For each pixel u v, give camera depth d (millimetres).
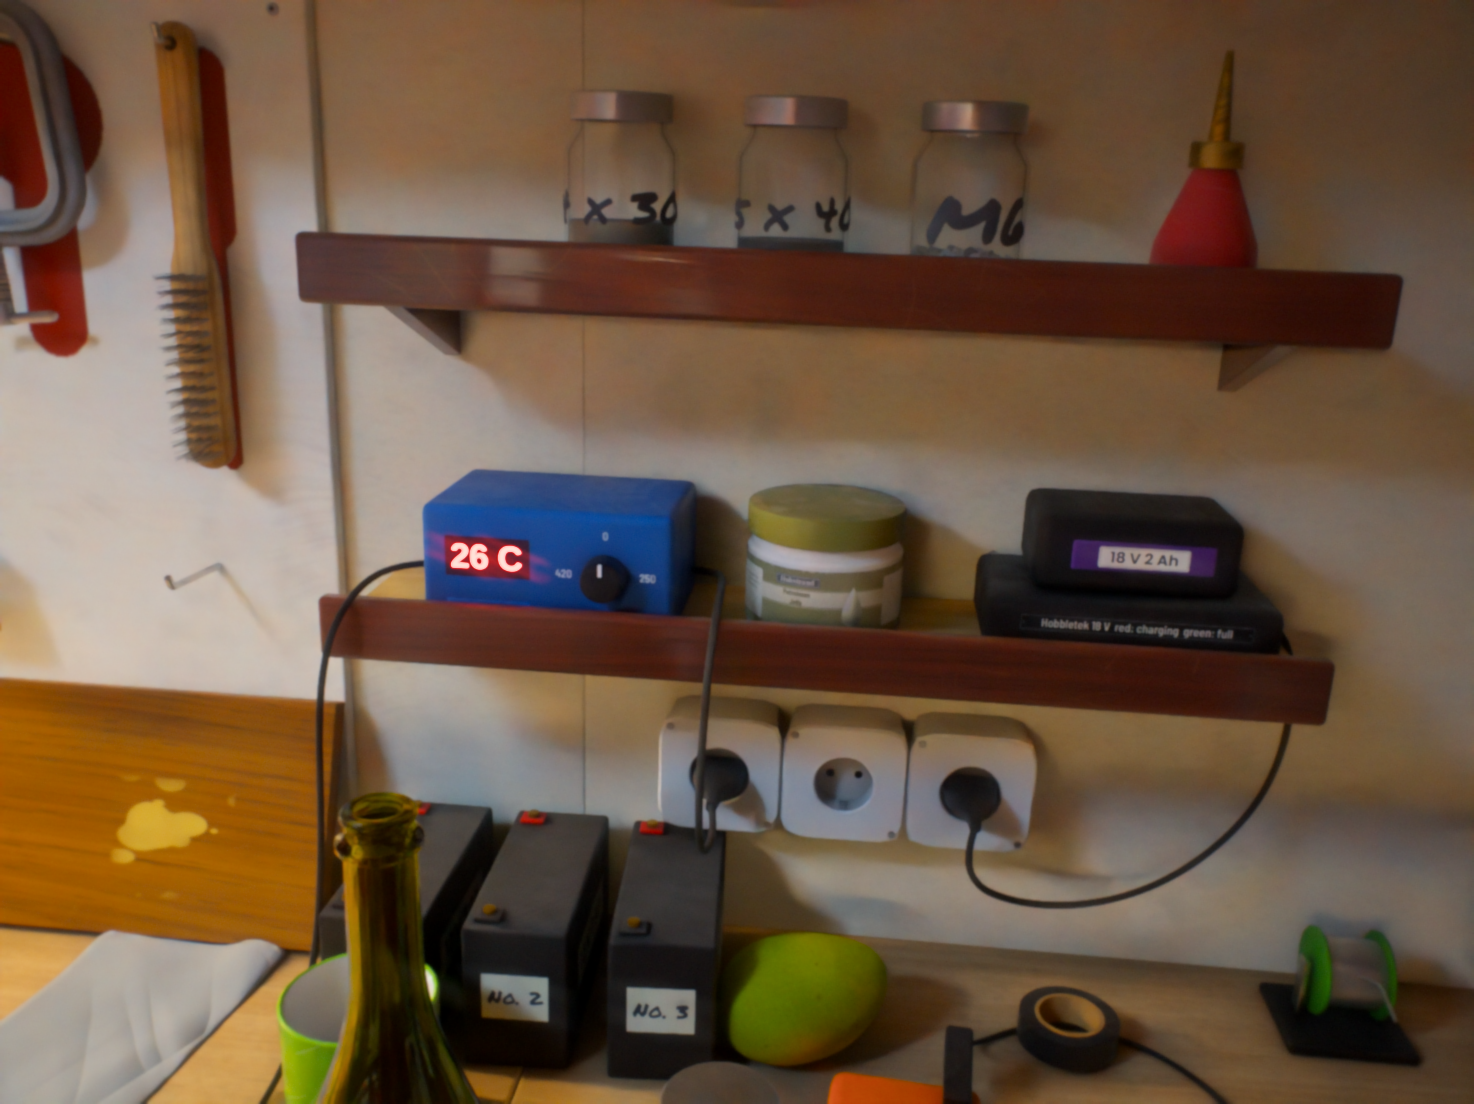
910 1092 723
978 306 655
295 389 837
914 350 803
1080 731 862
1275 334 644
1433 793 849
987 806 813
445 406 844
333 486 854
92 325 839
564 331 822
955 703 866
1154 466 808
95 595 893
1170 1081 784
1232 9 731
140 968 849
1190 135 752
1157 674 700
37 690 900
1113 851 884
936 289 655
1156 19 736
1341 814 860
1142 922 897
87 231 821
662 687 884
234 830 883
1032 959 903
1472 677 825
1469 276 758
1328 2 725
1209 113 747
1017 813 837
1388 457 792
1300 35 731
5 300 809
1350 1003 813
